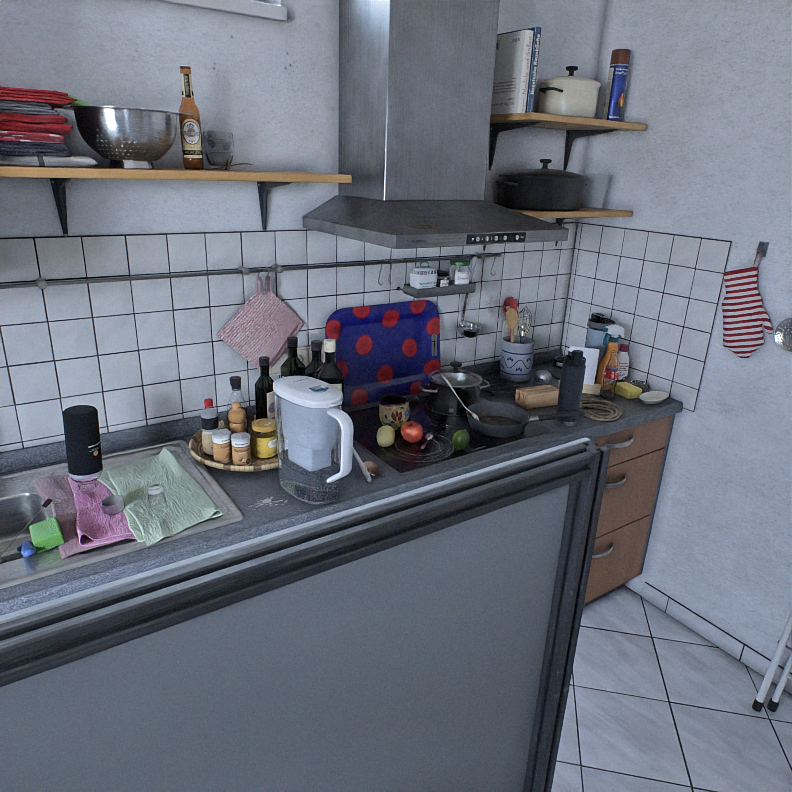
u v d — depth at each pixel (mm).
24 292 1501
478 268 2284
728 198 1999
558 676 556
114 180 1539
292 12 1649
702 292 2118
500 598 502
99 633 297
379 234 1516
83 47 1420
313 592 387
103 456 1655
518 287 2430
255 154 1711
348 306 2023
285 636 385
